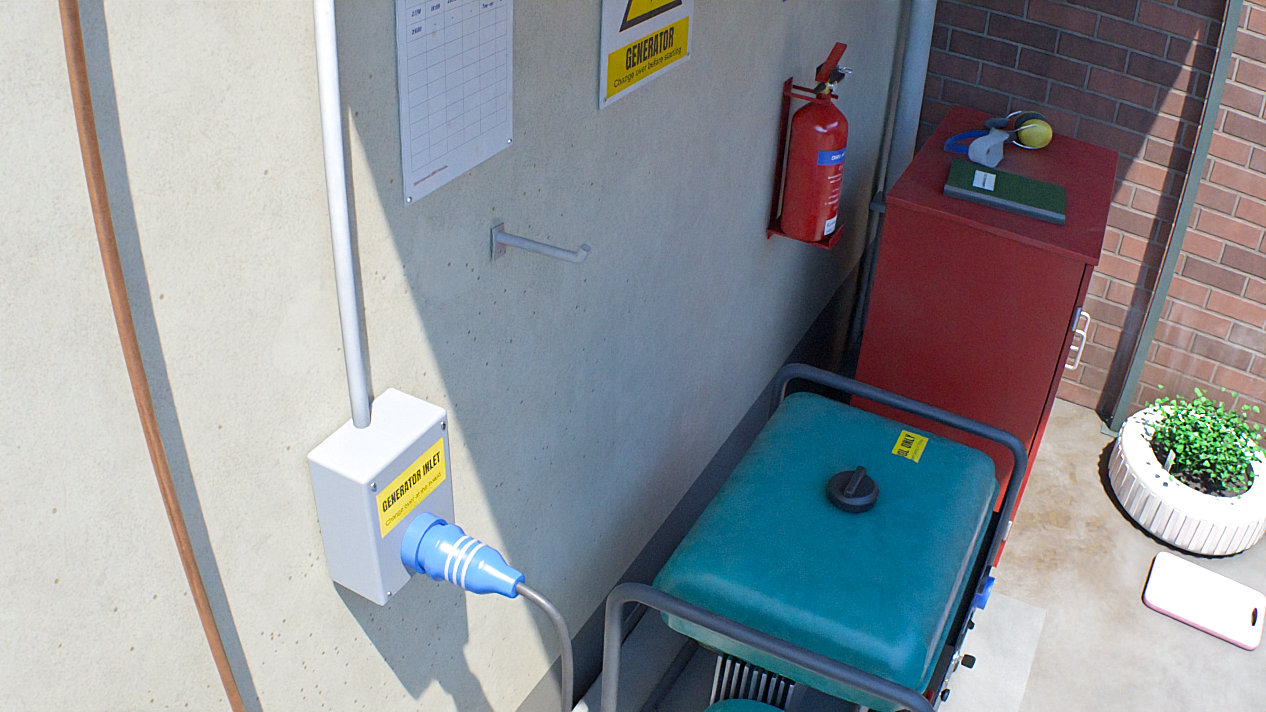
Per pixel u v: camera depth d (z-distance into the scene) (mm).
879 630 1453
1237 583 2668
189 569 916
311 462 1078
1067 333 2228
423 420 1134
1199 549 2776
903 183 2354
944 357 2421
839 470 1742
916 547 1592
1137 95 2839
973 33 3022
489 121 1201
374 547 1101
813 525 1628
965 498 1700
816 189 2176
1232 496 2836
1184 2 2618
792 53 2131
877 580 1530
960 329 2364
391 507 1106
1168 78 2759
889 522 1637
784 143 2236
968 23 3014
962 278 2300
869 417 1877
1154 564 2749
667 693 1996
